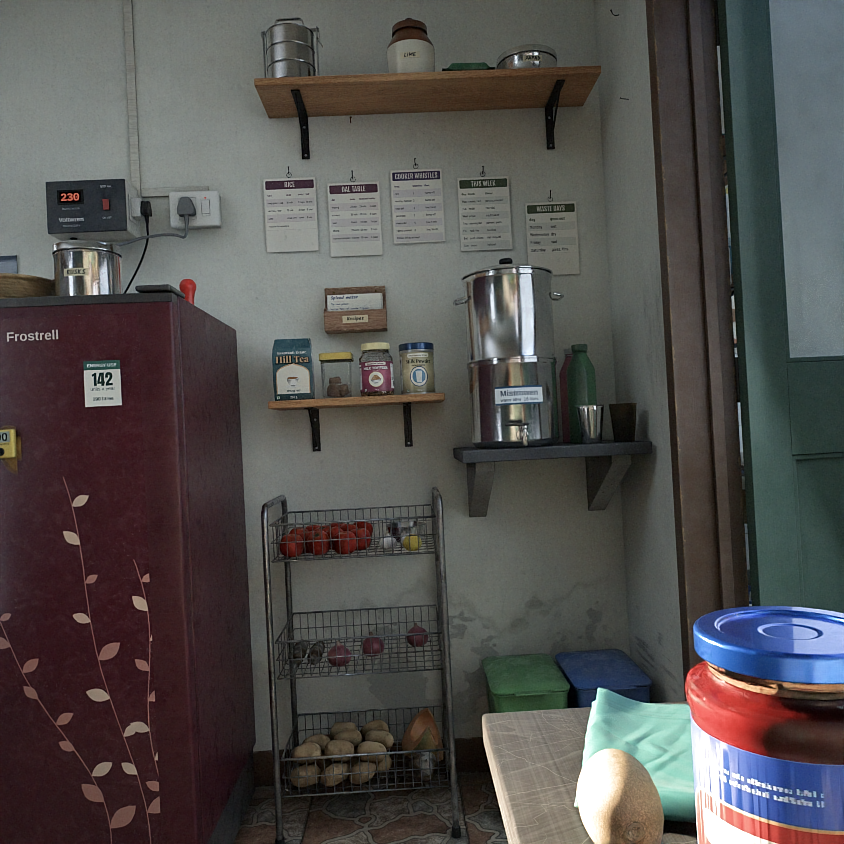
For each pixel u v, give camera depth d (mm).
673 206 1617
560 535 2080
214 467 1716
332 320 2008
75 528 1434
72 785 1426
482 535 2074
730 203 1607
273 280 2068
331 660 1799
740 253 1581
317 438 2058
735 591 1608
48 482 1433
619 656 1949
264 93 1918
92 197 1952
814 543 1599
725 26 1592
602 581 2081
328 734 1977
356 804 1921
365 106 2026
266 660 2051
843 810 230
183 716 1446
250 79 2075
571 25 2103
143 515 1445
